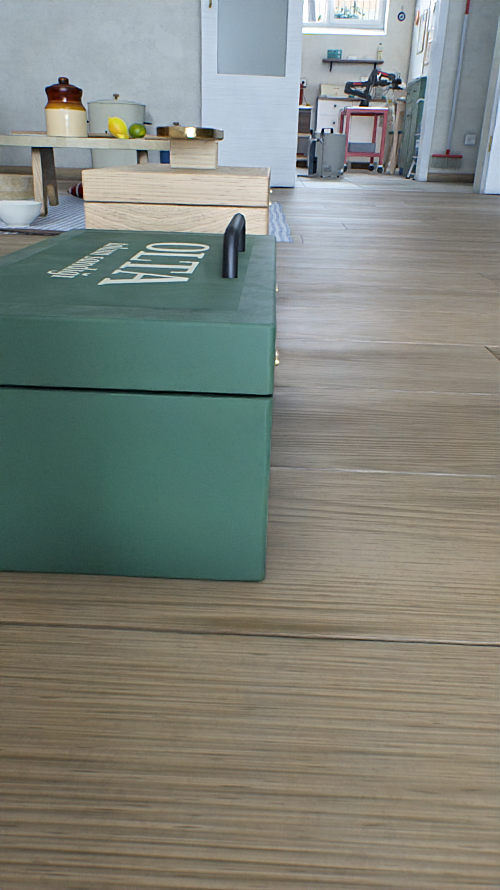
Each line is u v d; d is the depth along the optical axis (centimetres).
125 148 204.9
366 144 766.1
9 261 45.8
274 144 408.2
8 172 430.8
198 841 23.6
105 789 25.3
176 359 32.4
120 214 71.7
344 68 880.5
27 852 23.0
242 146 405.4
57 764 26.3
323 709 29.3
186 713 28.9
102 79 408.0
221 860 23.0
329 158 593.8
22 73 408.0
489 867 23.0
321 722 28.6
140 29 396.5
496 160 409.9
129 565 37.4
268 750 27.2
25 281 39.3
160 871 22.5
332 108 866.4
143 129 229.6
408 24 857.9
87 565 37.5
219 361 32.3
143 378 32.8
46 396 33.4
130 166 87.1
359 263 146.2
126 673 30.9
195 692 30.0
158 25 395.4
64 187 359.9
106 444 34.4
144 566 37.4
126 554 37.1
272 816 24.5
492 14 535.1
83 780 25.7
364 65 878.3
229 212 71.2
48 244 53.9
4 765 26.2
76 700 29.3
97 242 55.6
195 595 36.4
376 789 25.7
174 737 27.7
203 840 23.6
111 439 34.2
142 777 25.9
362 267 141.3
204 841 23.6
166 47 399.9
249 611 35.3
